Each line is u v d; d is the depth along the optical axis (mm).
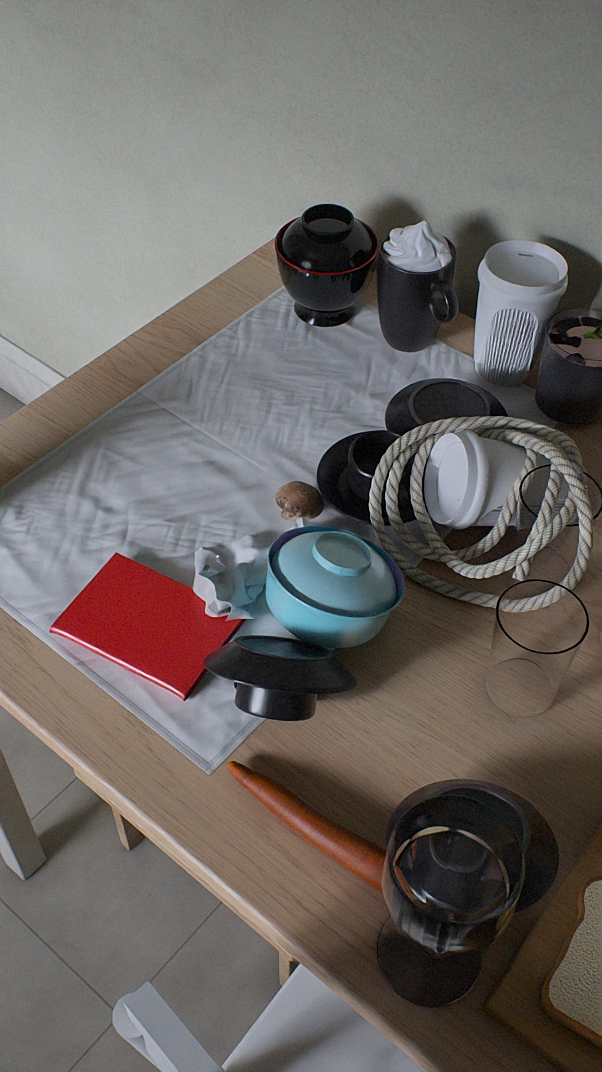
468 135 1117
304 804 818
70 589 972
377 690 907
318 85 1210
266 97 1274
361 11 1113
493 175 1126
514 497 942
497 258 1091
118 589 959
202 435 1102
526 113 1057
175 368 1168
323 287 1148
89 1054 1406
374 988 750
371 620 870
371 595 874
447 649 935
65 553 999
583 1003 717
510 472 951
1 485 1055
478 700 902
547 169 1079
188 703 896
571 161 1055
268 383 1154
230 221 1454
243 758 864
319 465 1045
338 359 1181
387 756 867
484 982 753
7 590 970
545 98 1033
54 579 979
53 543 1007
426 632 946
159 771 856
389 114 1169
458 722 888
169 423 1113
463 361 1181
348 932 775
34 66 1537
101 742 872
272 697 833
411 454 1001
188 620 938
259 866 806
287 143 1296
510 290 1050
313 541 902
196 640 924
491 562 899
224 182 1415
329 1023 1004
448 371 1170
